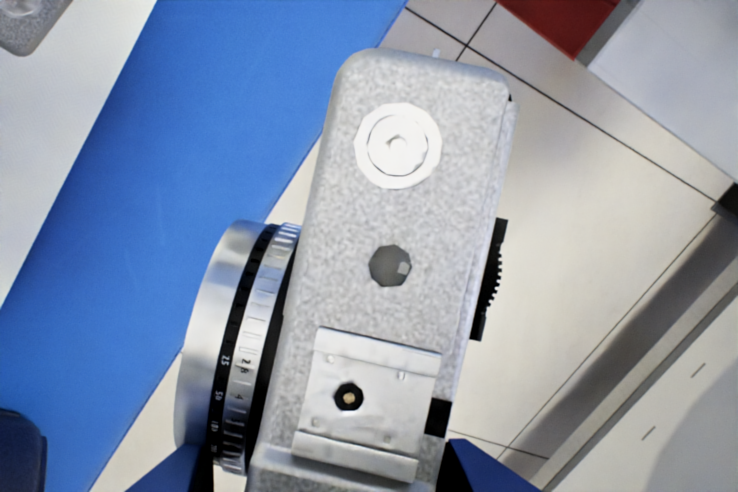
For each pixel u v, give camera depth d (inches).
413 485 4.90
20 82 11.75
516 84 44.80
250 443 5.53
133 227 13.74
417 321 4.82
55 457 16.13
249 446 5.55
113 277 14.18
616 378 62.00
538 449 64.30
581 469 56.08
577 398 62.04
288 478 4.88
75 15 11.45
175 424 5.64
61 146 12.45
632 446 53.47
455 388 4.91
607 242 53.60
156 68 12.30
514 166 47.94
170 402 50.75
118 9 11.57
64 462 16.28
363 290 4.84
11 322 14.11
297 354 4.97
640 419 53.66
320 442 4.82
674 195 52.90
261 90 12.99
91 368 15.17
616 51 17.26
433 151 4.80
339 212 4.85
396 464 4.79
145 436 51.77
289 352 4.97
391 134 4.79
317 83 13.21
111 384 15.53
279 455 4.94
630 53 17.39
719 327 51.29
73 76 11.91
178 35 12.11
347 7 12.62
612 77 17.61
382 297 4.84
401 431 4.89
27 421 15.04
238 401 5.41
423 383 4.88
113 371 15.37
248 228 6.04
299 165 14.48
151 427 51.48
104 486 53.24
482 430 60.99
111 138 12.73
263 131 13.42
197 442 5.73
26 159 12.42
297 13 12.44
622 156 49.82
